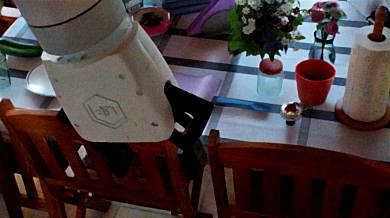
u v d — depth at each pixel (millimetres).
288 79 1807
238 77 1821
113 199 2310
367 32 1543
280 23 1616
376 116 1621
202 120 536
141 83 501
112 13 482
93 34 475
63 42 475
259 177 1979
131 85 502
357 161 1387
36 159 1796
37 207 2205
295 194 1584
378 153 1561
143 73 501
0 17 2422
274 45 1622
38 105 1748
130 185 1768
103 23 476
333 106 1707
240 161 1497
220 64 1874
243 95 1756
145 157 1602
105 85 509
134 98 511
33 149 1769
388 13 1977
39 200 2183
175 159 1583
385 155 1555
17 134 1666
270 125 1655
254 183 1963
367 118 1620
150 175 1683
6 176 1992
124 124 538
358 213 1594
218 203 1718
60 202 2148
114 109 529
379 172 1398
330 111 1691
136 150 1676
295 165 1454
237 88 1781
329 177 1466
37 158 1802
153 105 513
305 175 1483
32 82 1812
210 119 1681
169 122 530
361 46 1501
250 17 1686
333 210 1611
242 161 1495
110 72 498
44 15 460
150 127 530
